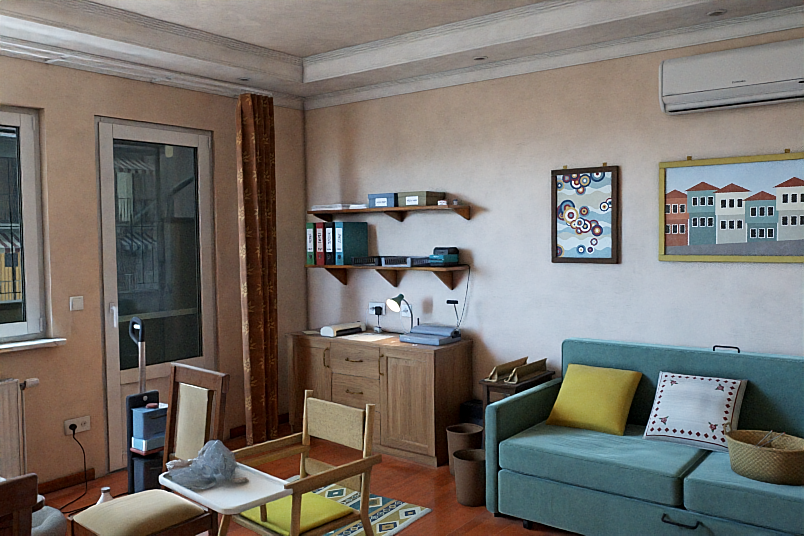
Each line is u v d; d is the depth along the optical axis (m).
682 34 3.827
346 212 5.174
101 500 3.373
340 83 5.100
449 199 4.854
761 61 3.452
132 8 3.827
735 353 3.567
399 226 5.134
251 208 4.813
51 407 4.101
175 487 2.113
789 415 3.408
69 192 4.164
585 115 4.226
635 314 4.090
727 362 3.565
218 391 2.697
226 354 5.106
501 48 4.189
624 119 4.081
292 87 5.217
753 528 2.844
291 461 4.604
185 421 2.827
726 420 3.362
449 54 4.314
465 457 3.975
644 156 4.020
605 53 4.118
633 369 3.856
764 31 3.609
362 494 2.346
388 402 4.660
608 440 3.514
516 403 3.744
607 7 3.648
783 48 3.392
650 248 4.021
